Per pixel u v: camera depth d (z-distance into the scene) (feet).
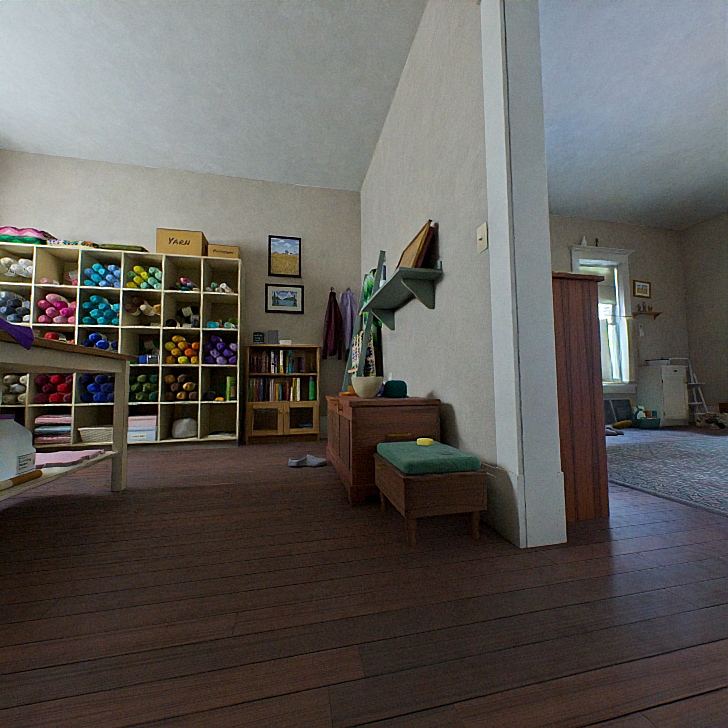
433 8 6.102
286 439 10.662
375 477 4.883
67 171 10.473
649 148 10.404
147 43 7.080
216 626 2.497
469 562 3.364
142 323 10.566
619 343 14.997
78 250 9.379
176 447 9.597
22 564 3.412
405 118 7.593
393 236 8.465
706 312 14.929
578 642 2.307
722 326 14.373
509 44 4.029
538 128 4.042
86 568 3.324
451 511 3.741
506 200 3.912
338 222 12.287
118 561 3.452
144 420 9.525
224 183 11.491
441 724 1.759
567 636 2.366
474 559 3.420
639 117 9.187
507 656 2.194
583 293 4.631
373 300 7.480
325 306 11.978
